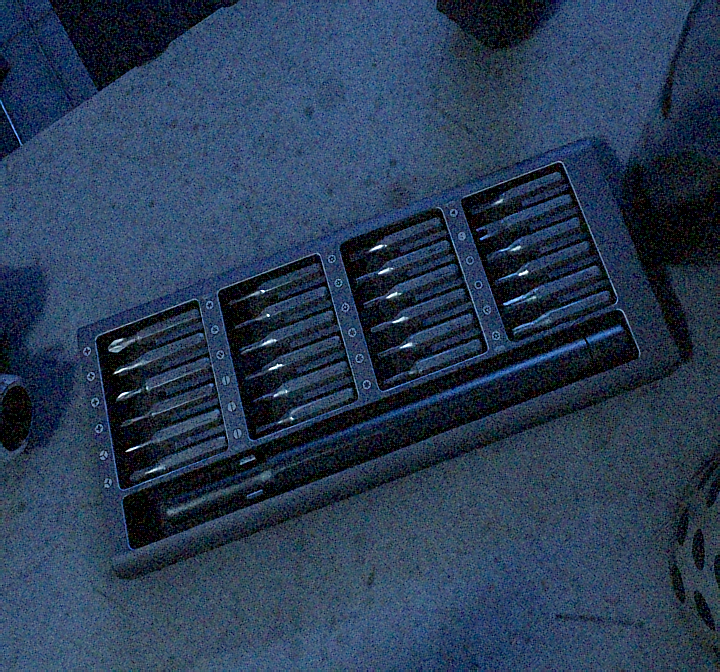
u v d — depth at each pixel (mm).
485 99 234
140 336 208
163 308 209
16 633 201
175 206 235
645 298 195
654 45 234
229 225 231
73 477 212
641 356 191
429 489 201
